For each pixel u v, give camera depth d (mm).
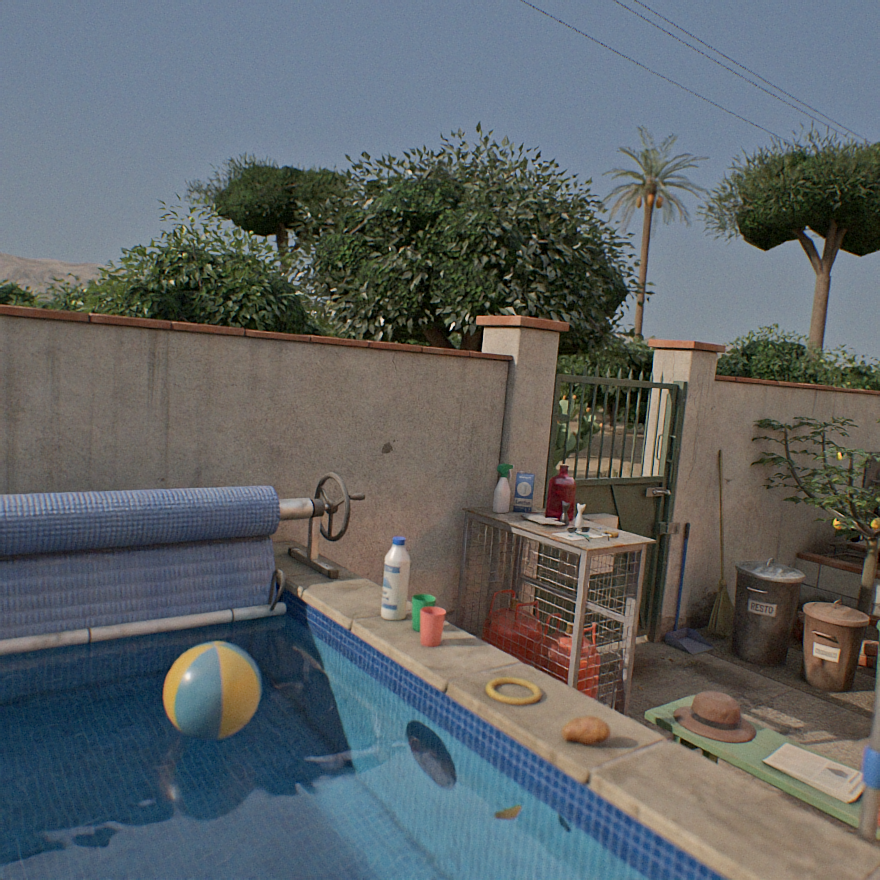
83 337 2694
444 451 3754
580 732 1661
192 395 2956
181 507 2502
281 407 3190
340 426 3374
